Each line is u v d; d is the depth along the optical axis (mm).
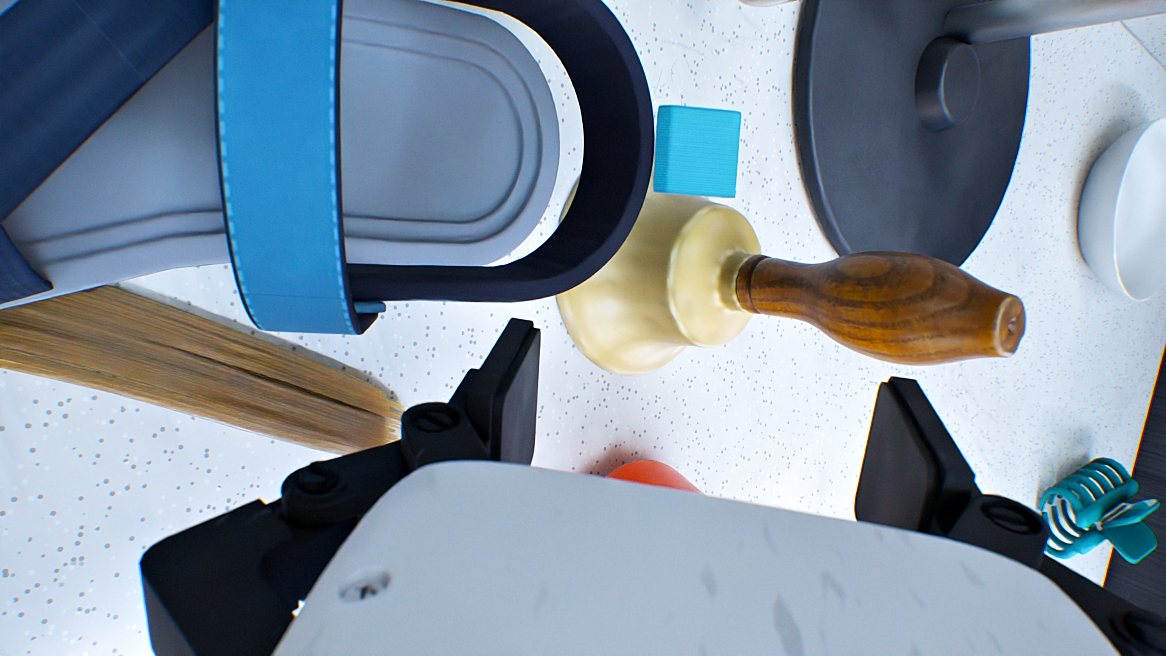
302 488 118
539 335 169
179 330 219
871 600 84
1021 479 491
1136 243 505
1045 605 89
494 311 275
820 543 95
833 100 332
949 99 351
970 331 171
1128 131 461
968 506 122
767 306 231
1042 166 449
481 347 275
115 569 223
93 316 207
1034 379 481
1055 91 444
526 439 167
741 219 259
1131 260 503
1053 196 461
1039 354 480
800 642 75
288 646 74
